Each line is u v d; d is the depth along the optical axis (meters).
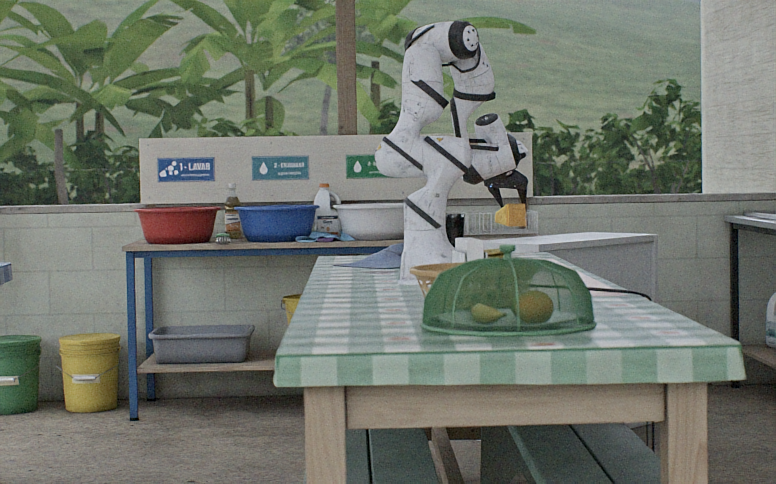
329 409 2.366
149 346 6.172
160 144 6.178
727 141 8.437
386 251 4.244
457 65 3.714
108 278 6.218
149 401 6.171
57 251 6.205
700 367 2.319
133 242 5.929
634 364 2.316
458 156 3.541
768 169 7.604
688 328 2.527
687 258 6.317
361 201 6.247
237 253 5.706
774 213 6.248
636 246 5.404
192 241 5.768
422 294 3.266
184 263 6.229
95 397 5.916
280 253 5.713
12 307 6.205
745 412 5.659
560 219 6.289
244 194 6.199
